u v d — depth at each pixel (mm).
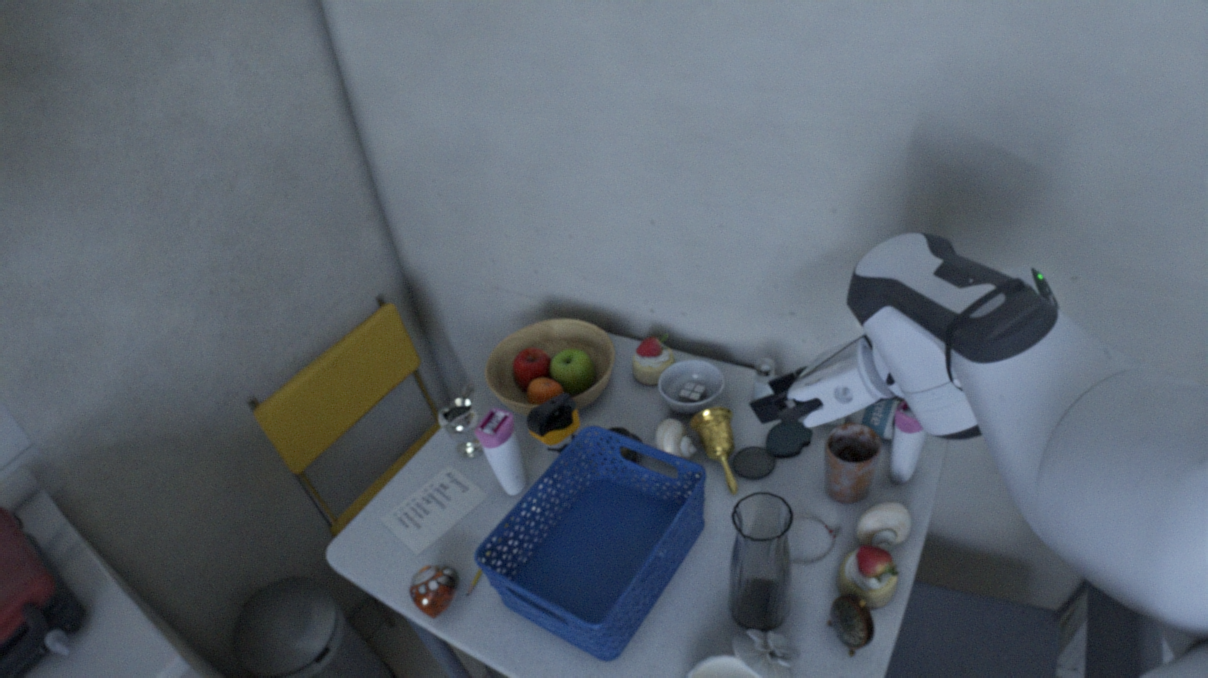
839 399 690
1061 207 808
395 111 1343
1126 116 708
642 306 1289
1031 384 326
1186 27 621
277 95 1241
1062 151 772
